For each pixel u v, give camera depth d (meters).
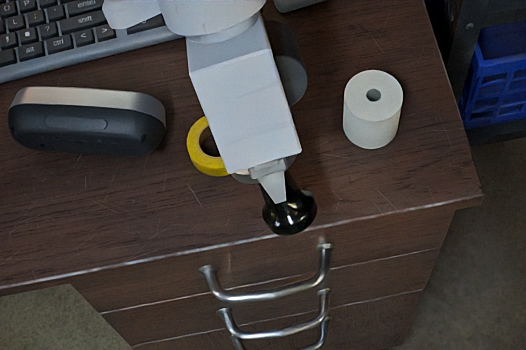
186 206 0.784
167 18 0.556
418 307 1.487
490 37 1.557
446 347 1.455
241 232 0.771
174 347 1.154
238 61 0.539
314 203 0.690
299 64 0.580
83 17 0.852
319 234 0.785
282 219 0.680
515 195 1.563
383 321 1.242
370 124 0.753
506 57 1.293
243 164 0.591
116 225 0.780
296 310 1.094
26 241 0.778
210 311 1.024
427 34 0.847
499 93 1.388
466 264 1.514
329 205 0.777
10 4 0.862
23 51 0.841
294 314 1.110
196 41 0.567
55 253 0.772
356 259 0.942
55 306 1.522
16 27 0.852
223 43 0.559
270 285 0.972
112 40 0.848
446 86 0.822
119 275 0.846
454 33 1.140
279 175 0.620
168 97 0.833
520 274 1.501
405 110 0.813
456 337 1.461
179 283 0.904
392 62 0.836
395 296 1.123
